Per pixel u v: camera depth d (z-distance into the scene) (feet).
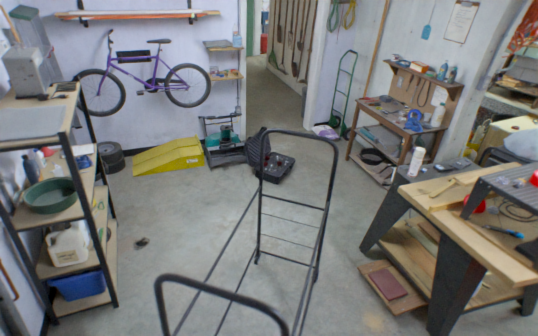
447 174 7.925
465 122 10.436
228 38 12.459
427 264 8.091
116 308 7.946
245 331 7.543
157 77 12.328
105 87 11.919
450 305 6.979
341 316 7.914
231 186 12.015
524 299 7.778
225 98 13.649
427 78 10.272
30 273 6.668
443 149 10.897
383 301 8.286
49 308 7.282
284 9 20.033
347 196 11.717
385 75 12.838
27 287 6.824
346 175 12.810
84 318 7.733
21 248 6.320
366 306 8.155
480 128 12.503
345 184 12.315
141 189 11.753
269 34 22.741
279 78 22.239
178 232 10.036
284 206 11.156
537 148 9.138
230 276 8.754
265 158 12.734
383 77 12.956
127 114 12.666
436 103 10.824
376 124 13.755
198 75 12.791
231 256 9.308
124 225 10.245
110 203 9.769
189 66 11.512
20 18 8.750
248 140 11.947
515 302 8.480
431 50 10.739
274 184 12.186
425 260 8.192
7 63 6.431
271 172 12.141
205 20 11.876
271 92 20.054
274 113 17.505
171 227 10.207
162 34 11.645
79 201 6.731
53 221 6.257
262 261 9.189
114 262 8.699
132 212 10.743
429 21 10.638
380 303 8.237
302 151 14.254
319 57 14.079
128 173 12.551
